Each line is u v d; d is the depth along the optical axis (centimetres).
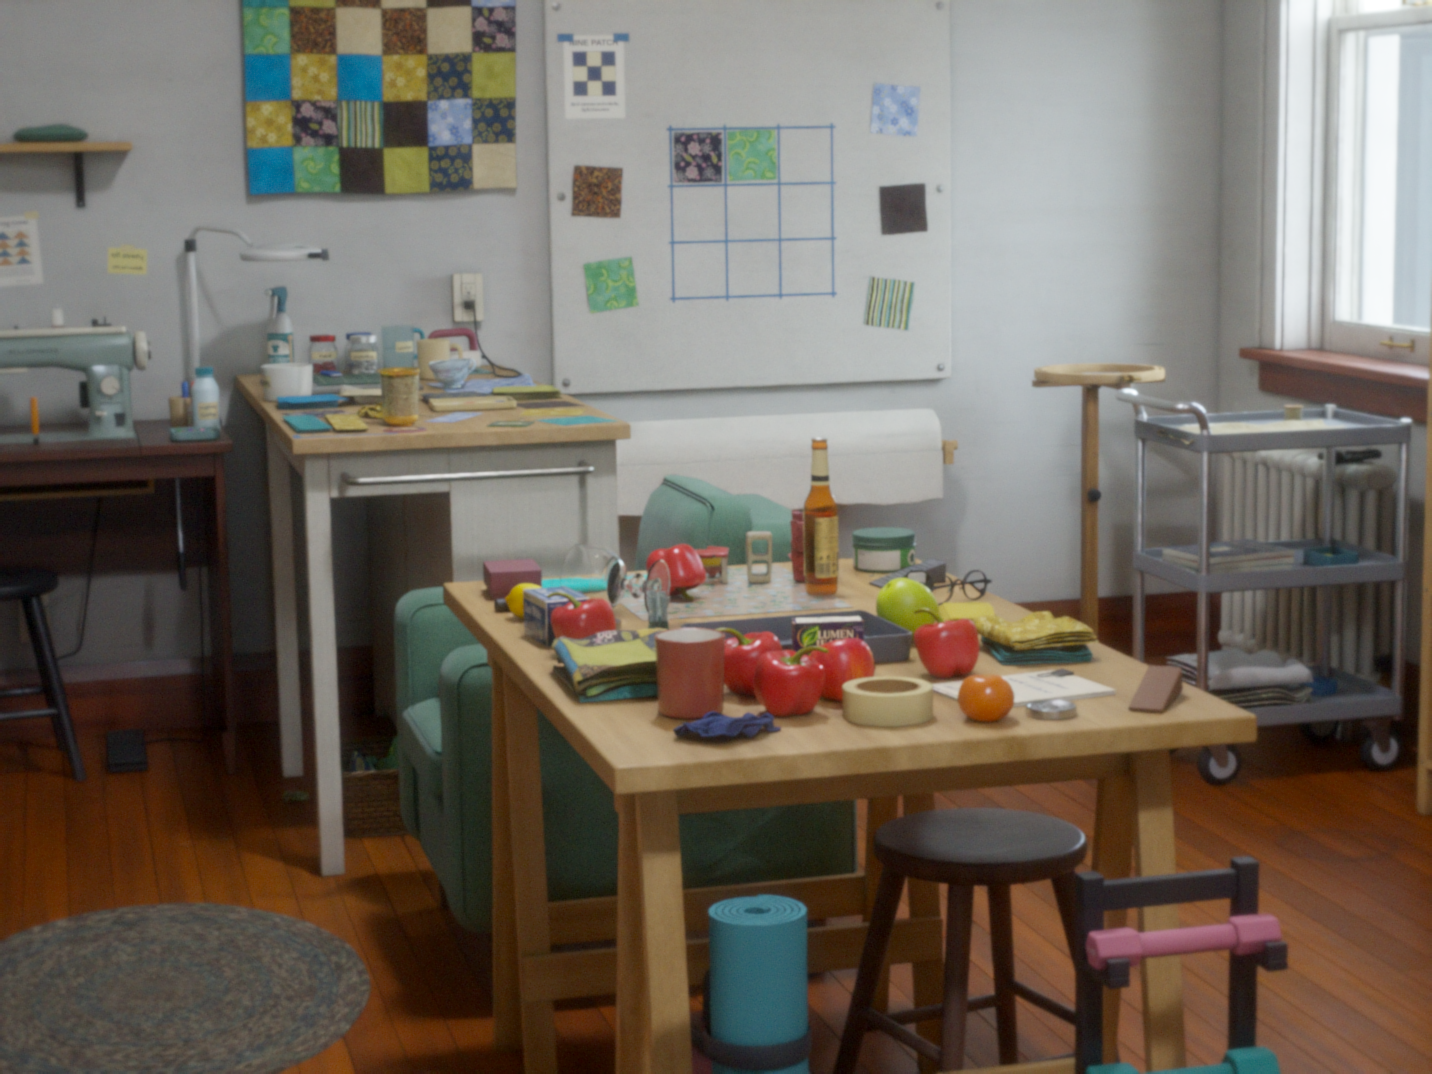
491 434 478.1
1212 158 664.8
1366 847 494.4
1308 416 571.2
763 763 270.5
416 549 533.4
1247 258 653.5
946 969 332.3
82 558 599.6
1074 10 649.0
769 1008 252.6
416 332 608.8
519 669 319.6
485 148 612.0
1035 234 655.0
